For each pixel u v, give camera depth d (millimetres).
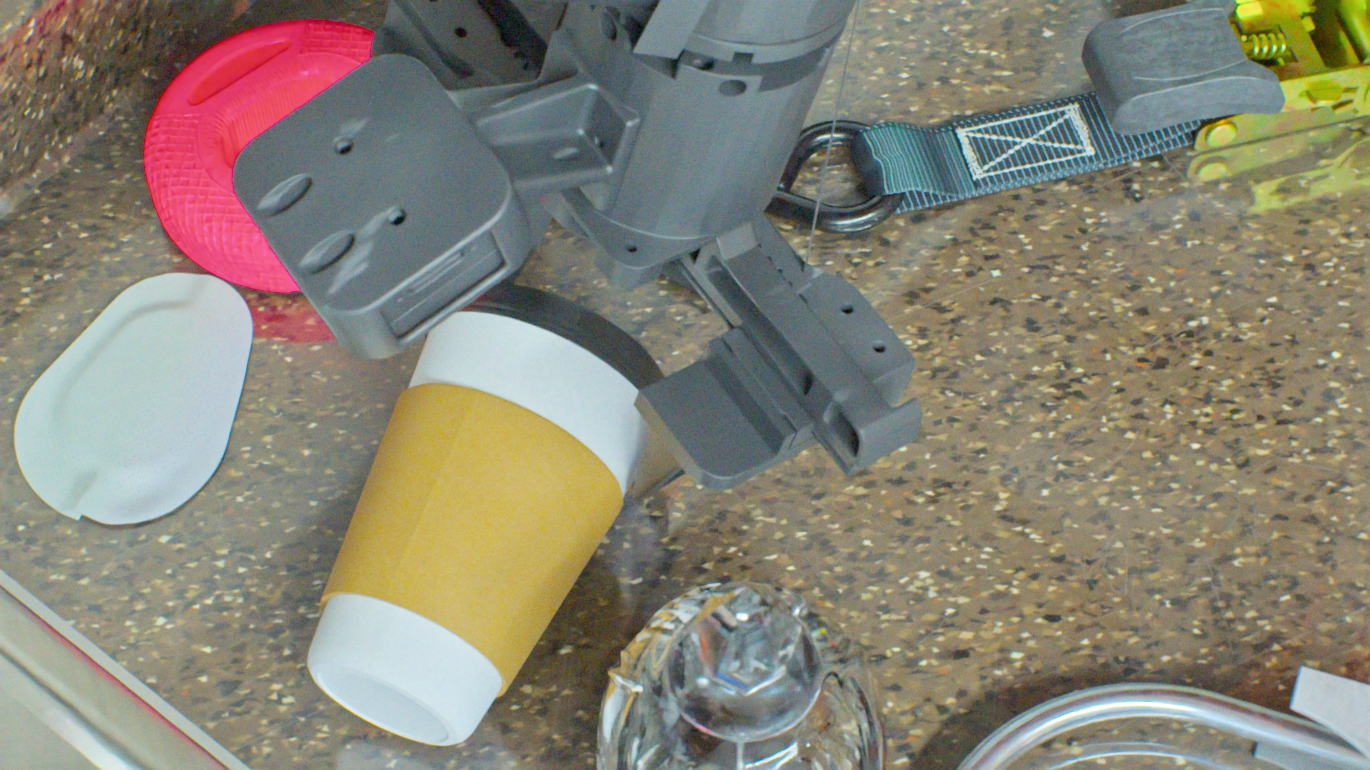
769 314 569
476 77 603
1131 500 682
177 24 759
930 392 701
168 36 759
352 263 515
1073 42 767
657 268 566
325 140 525
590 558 674
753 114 539
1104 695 635
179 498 683
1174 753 643
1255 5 742
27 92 720
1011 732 630
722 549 675
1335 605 665
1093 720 635
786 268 586
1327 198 735
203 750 643
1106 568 672
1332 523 678
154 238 731
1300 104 730
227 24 773
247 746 646
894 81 760
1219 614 664
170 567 674
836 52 766
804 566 673
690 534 678
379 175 521
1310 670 620
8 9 701
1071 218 732
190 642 662
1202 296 717
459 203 516
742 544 676
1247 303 716
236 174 525
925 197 735
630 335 712
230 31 772
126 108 756
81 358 706
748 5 509
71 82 733
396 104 526
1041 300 717
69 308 718
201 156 715
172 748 641
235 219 703
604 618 665
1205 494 683
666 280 722
